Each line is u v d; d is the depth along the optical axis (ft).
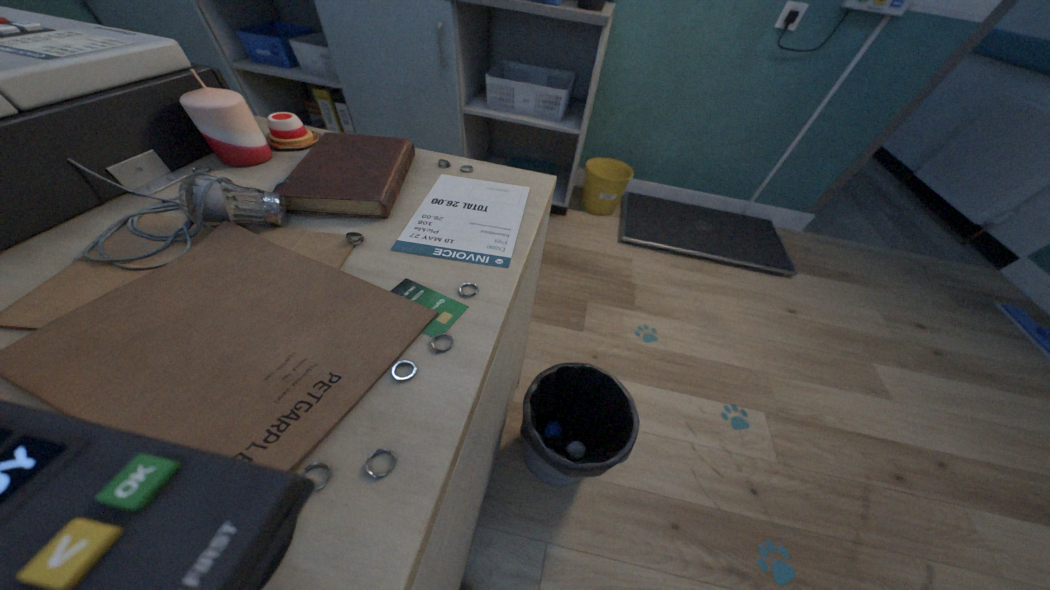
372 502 0.757
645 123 5.651
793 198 6.130
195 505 0.434
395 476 0.797
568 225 5.832
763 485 3.253
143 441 0.477
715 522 2.992
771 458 3.443
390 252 1.314
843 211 7.354
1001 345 4.992
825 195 5.971
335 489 0.766
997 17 3.992
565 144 6.128
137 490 0.424
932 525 3.179
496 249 1.393
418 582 0.797
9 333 0.926
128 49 1.296
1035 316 5.566
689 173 6.154
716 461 3.359
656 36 4.750
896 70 4.529
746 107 5.192
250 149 1.560
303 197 1.346
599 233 5.773
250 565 0.425
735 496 3.158
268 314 1.028
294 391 0.891
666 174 6.253
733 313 4.815
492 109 4.836
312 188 1.380
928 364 4.569
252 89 5.307
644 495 3.076
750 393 3.941
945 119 8.124
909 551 3.009
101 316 0.962
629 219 5.856
